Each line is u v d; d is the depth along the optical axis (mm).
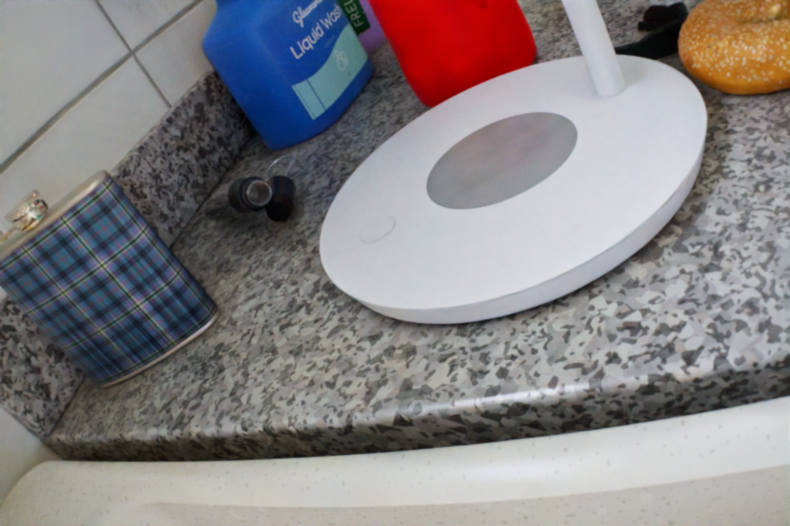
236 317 329
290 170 453
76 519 258
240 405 269
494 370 216
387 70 526
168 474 254
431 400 219
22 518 279
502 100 336
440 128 344
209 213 424
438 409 216
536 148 281
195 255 420
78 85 425
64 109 411
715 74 264
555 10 455
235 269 373
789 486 153
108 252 296
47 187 388
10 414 322
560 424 205
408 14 365
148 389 316
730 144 243
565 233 226
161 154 462
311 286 316
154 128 468
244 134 556
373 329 266
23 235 284
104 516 258
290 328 296
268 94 461
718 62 260
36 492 292
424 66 386
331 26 490
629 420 197
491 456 189
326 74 476
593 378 193
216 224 444
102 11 456
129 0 485
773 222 201
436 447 230
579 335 209
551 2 473
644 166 234
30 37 391
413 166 324
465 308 225
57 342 319
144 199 438
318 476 216
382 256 272
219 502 238
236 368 292
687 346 183
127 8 482
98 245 293
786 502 158
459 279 235
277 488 223
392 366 243
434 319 239
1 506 297
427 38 371
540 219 240
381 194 316
